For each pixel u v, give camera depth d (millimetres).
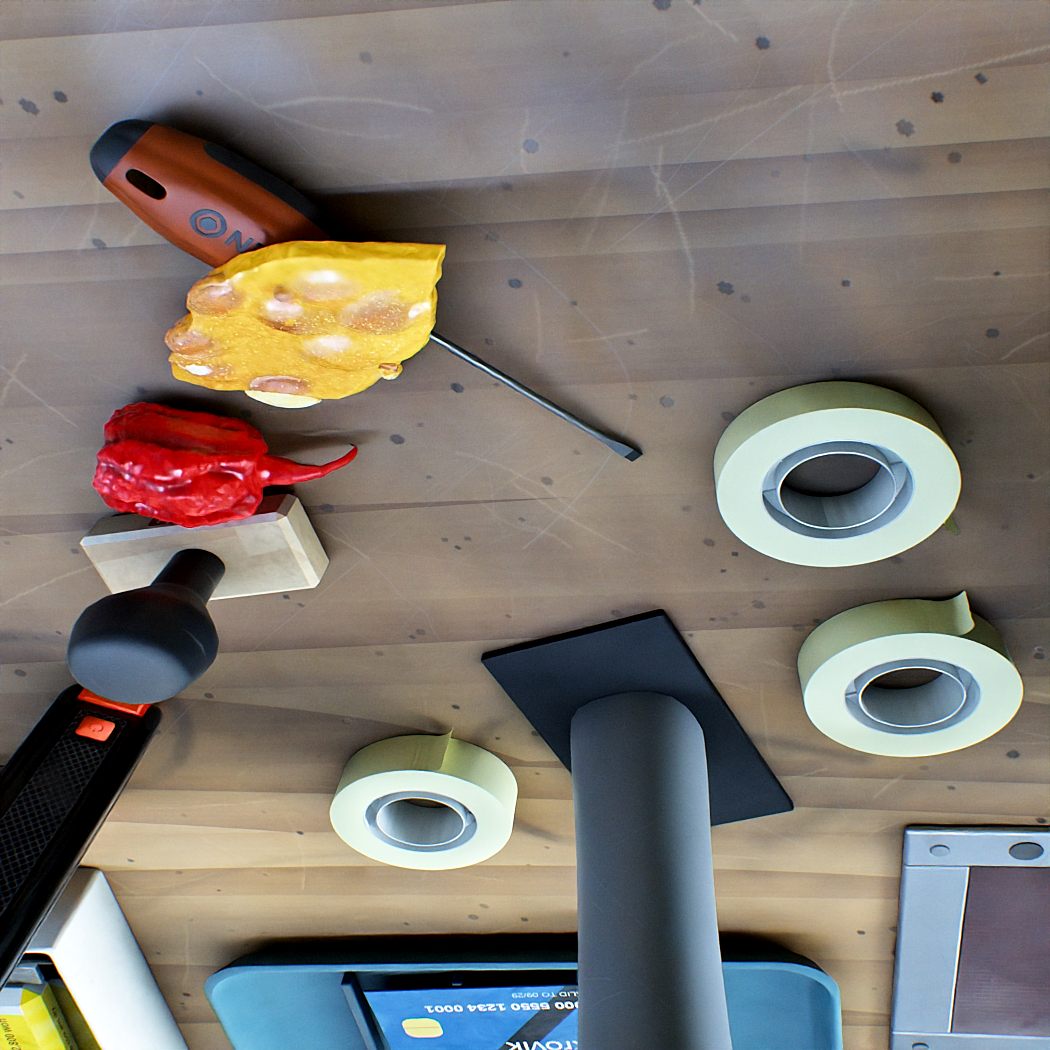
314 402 307
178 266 297
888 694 361
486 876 432
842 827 403
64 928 420
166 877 446
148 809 423
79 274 300
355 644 369
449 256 290
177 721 395
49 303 306
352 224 287
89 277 301
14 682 390
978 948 430
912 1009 454
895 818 398
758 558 338
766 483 311
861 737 352
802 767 387
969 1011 452
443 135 273
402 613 360
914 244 280
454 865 401
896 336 294
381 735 393
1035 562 332
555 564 344
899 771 385
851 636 335
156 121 276
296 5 259
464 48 261
